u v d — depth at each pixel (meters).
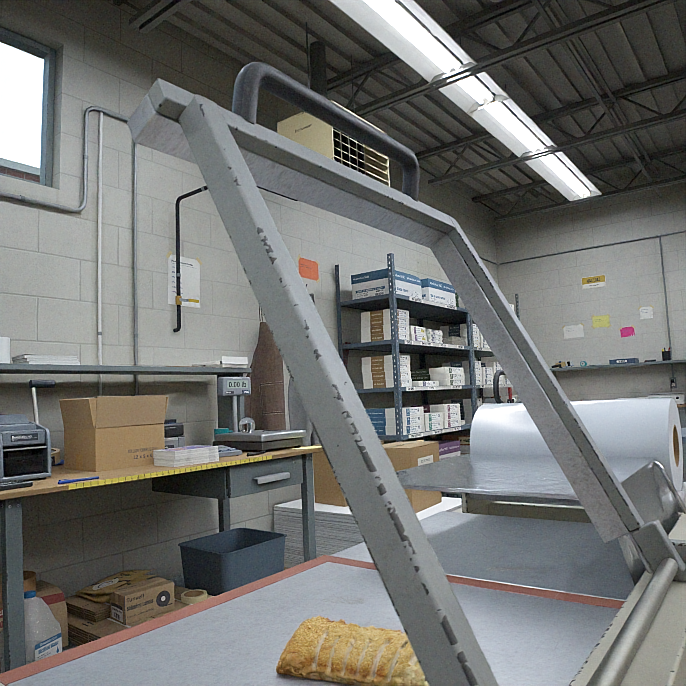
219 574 2.506
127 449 2.236
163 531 2.964
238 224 0.397
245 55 3.612
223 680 0.529
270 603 0.733
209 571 2.547
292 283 0.374
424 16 2.865
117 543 2.752
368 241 4.740
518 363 0.746
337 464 0.336
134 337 2.913
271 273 0.375
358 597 0.742
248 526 3.432
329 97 4.252
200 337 3.274
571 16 3.378
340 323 4.255
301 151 0.556
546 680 0.500
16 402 2.439
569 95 4.260
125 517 2.800
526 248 6.711
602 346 6.153
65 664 0.568
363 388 4.501
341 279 4.397
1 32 2.566
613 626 0.535
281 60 3.676
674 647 0.481
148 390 2.972
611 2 3.231
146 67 3.124
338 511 3.252
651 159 5.416
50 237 2.621
